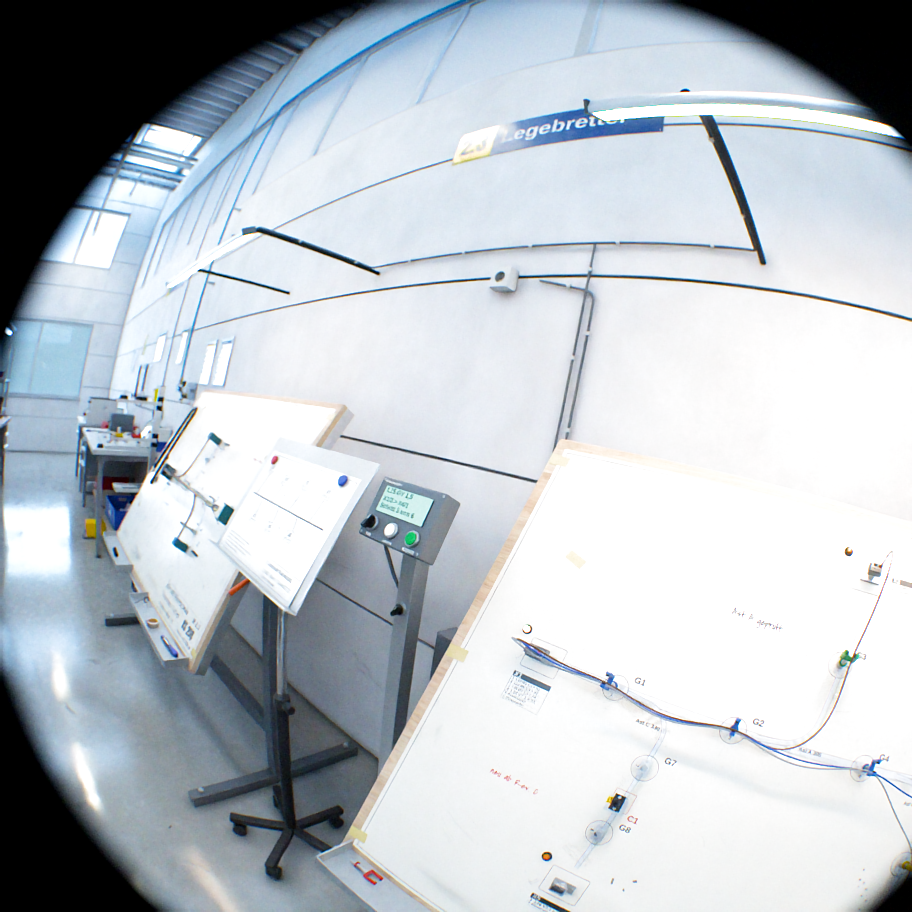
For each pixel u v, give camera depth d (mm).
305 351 2093
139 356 4769
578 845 631
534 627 864
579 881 594
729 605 743
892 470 862
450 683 868
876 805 464
